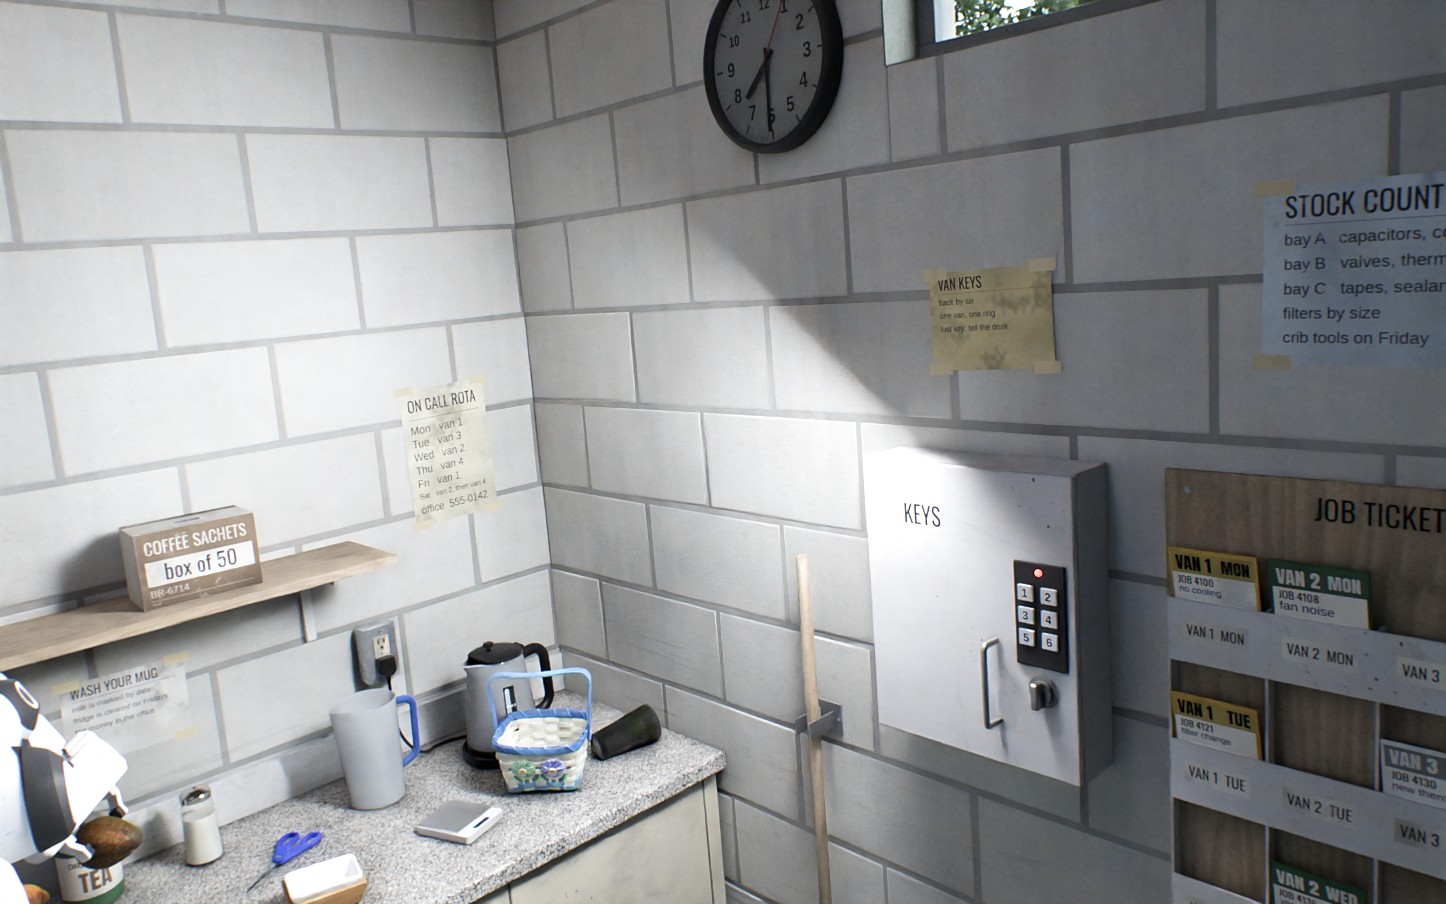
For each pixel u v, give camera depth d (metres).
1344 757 1.320
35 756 1.147
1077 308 1.499
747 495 2.053
